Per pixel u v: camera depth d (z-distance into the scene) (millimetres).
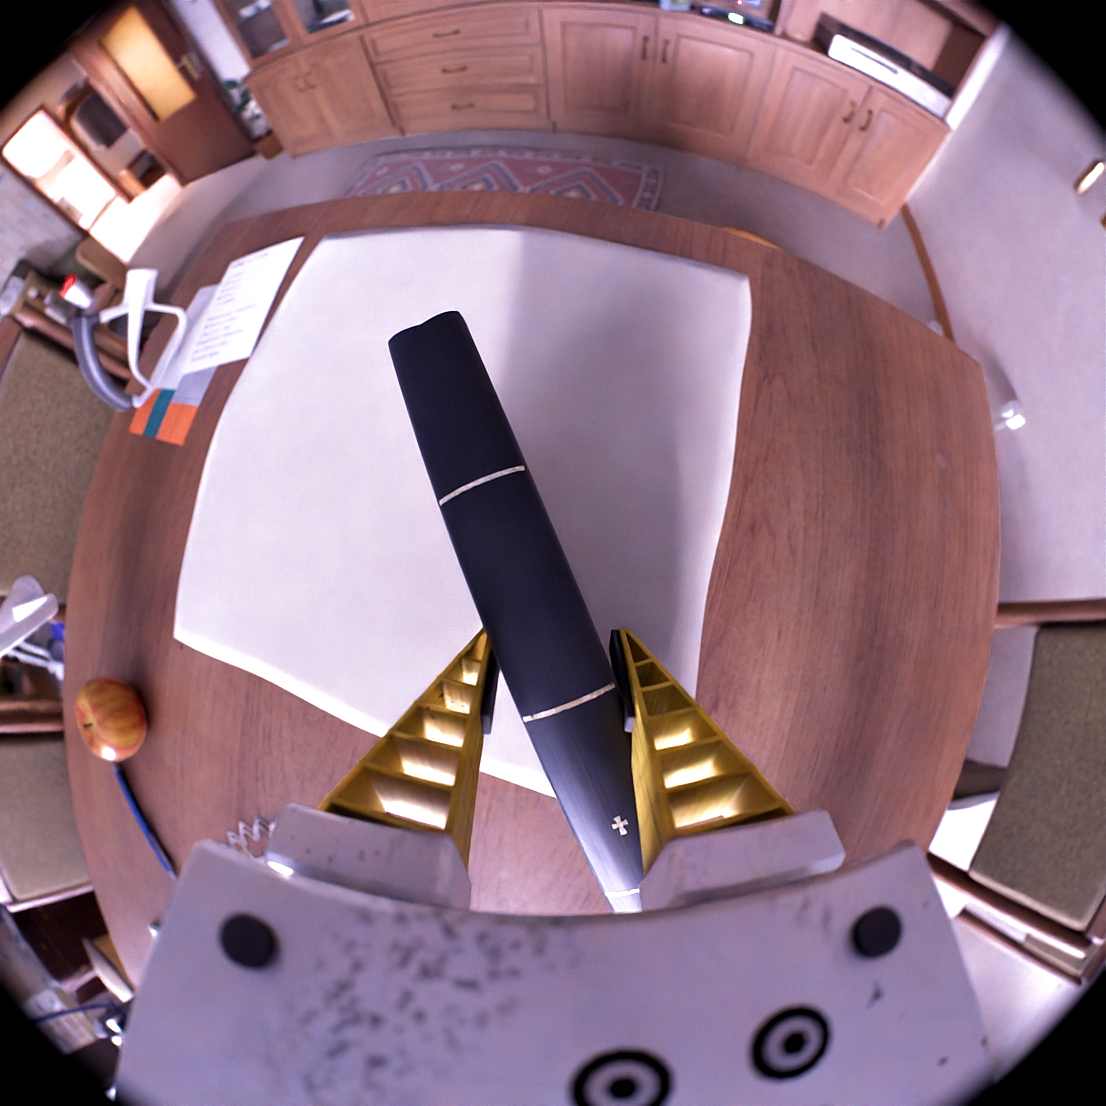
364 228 285
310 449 253
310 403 258
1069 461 463
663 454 236
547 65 883
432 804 67
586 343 250
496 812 214
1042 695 211
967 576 210
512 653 91
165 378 281
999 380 739
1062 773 143
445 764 75
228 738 229
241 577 243
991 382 781
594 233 266
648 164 1207
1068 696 172
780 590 222
